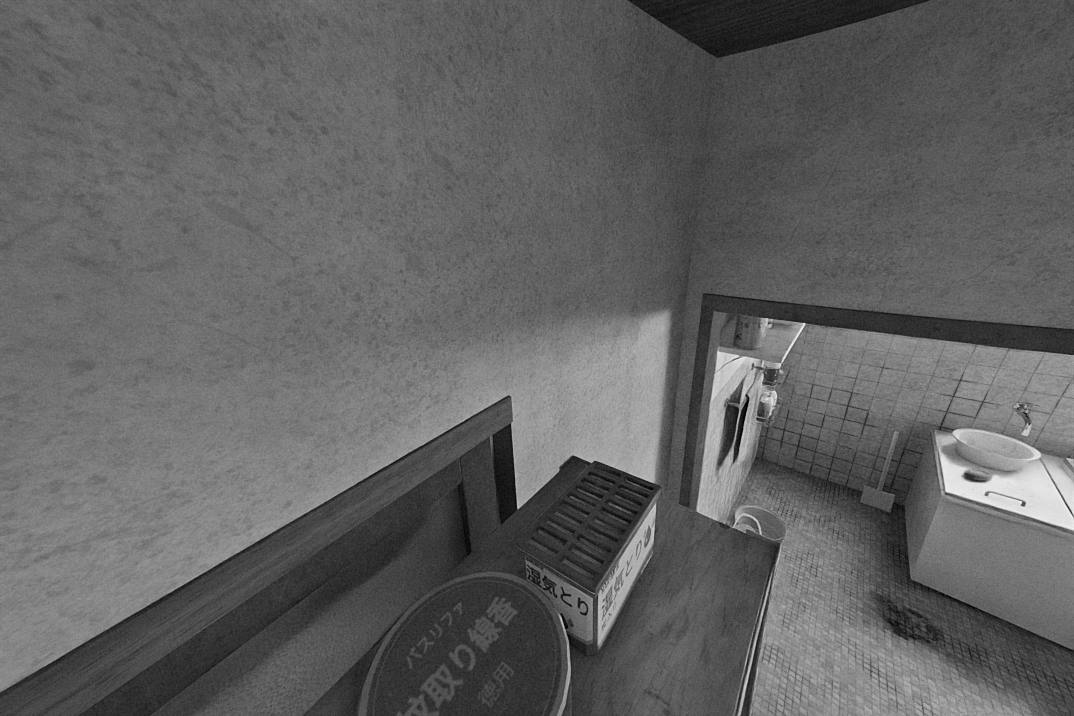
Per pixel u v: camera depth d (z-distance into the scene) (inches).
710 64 37.54
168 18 11.06
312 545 16.37
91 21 10.29
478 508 24.86
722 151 40.31
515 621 12.78
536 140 21.80
